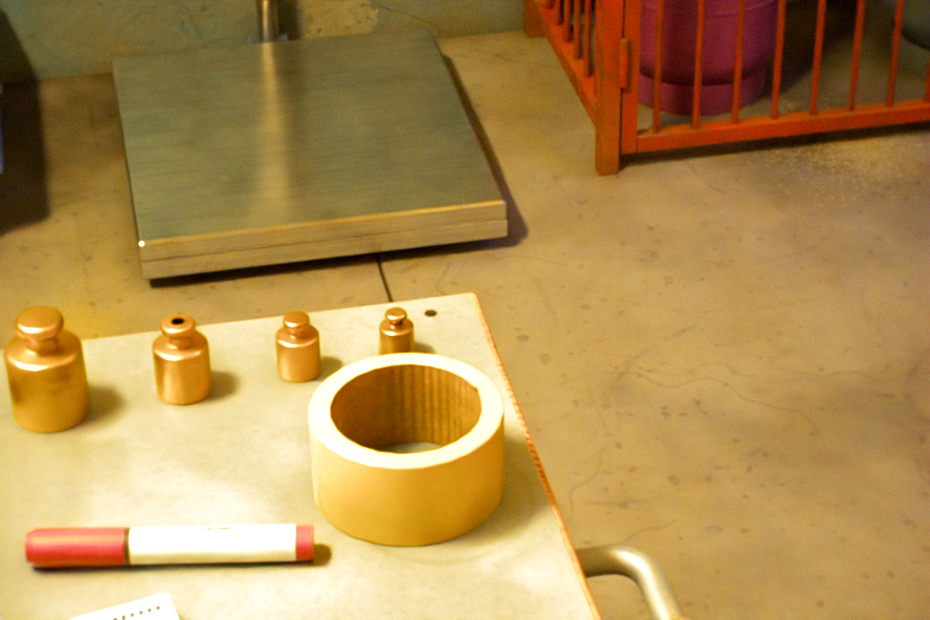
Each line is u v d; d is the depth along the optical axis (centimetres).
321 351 116.1
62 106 319.4
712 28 304.1
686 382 258.1
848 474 242.6
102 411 111.7
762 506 238.0
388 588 99.7
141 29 325.7
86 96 322.0
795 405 253.9
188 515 104.4
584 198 294.9
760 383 257.7
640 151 299.2
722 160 303.3
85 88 324.2
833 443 247.5
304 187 282.4
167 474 107.2
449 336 117.1
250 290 276.4
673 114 314.9
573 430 250.3
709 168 301.4
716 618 222.6
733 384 257.6
